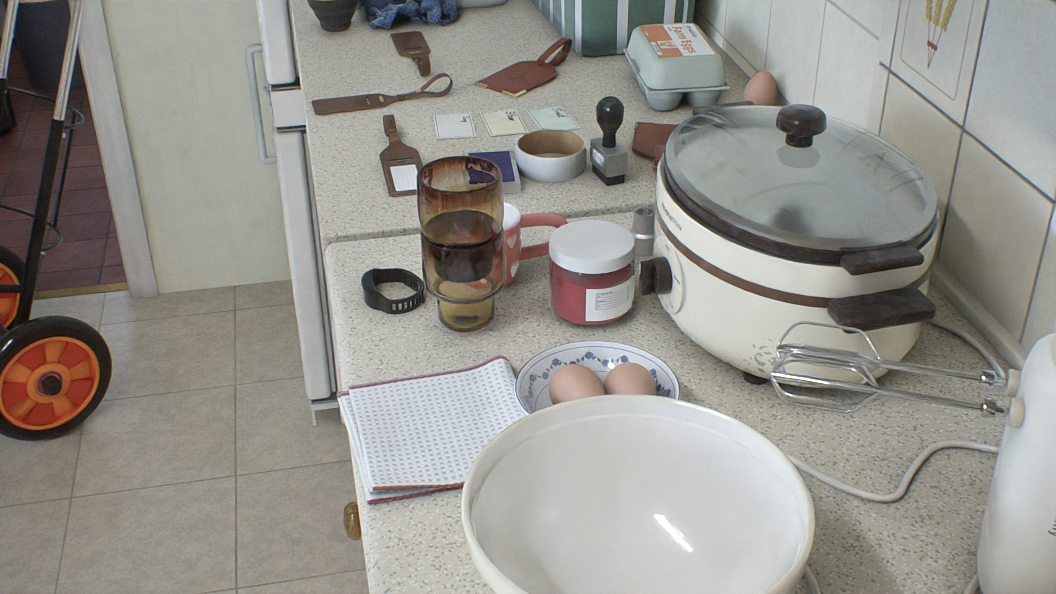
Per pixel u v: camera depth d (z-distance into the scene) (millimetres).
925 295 1036
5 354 2306
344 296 1185
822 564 872
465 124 1527
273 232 2914
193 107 2716
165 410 2541
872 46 1294
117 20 2585
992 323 1113
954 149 1154
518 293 1187
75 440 2459
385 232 1301
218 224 2875
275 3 1984
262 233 2910
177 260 2901
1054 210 956
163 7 2590
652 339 1118
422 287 1168
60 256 3092
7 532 2232
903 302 960
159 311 2868
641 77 1569
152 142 2739
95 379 2461
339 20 1803
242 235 2902
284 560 2166
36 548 2196
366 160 1444
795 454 976
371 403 1026
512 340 1118
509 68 1674
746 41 1648
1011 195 1070
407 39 1783
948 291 1173
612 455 874
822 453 977
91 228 3217
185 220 2852
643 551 870
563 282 1118
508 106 1578
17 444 2449
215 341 2759
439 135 1499
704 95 1546
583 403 860
